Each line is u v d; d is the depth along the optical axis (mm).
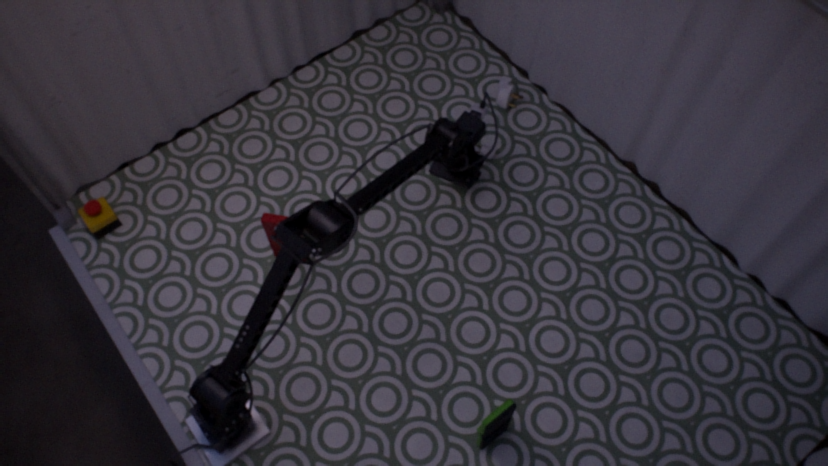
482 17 2025
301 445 1508
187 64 1770
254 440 1498
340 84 1995
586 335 1618
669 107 1608
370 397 1556
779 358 1584
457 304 1661
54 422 2270
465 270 1704
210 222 1781
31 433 2254
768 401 1537
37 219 2643
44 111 1604
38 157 1674
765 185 1496
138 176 1853
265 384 1574
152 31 1633
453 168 1684
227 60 1847
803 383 1555
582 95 1843
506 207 1788
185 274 1711
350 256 1727
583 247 1729
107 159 1822
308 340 1623
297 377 1581
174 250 1744
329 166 1858
